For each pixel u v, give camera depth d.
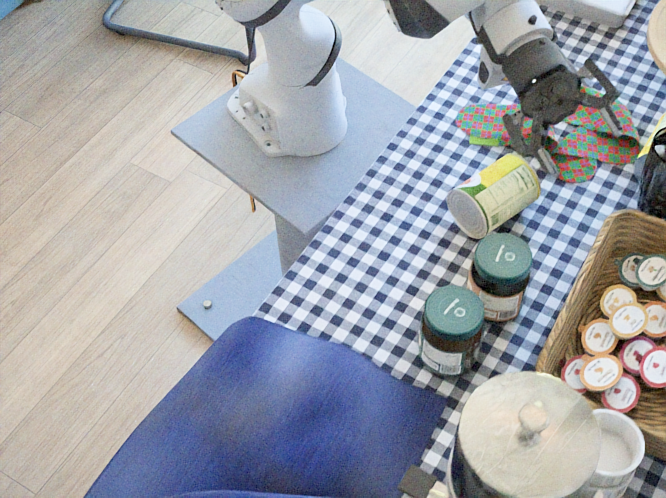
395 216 1.327
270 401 1.121
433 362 1.148
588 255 1.196
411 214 1.328
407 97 2.529
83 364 2.053
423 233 1.308
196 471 1.101
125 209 2.313
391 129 1.675
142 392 2.009
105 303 2.147
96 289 2.171
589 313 1.217
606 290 1.217
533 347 1.195
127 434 1.951
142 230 2.272
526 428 0.716
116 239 2.257
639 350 1.163
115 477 1.102
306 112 1.577
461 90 1.476
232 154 1.645
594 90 1.446
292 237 1.829
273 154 1.636
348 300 1.243
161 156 2.416
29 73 2.612
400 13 1.201
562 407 0.750
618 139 1.404
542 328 1.212
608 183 1.356
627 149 1.392
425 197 1.347
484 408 0.752
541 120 1.229
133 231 2.271
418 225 1.316
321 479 1.051
